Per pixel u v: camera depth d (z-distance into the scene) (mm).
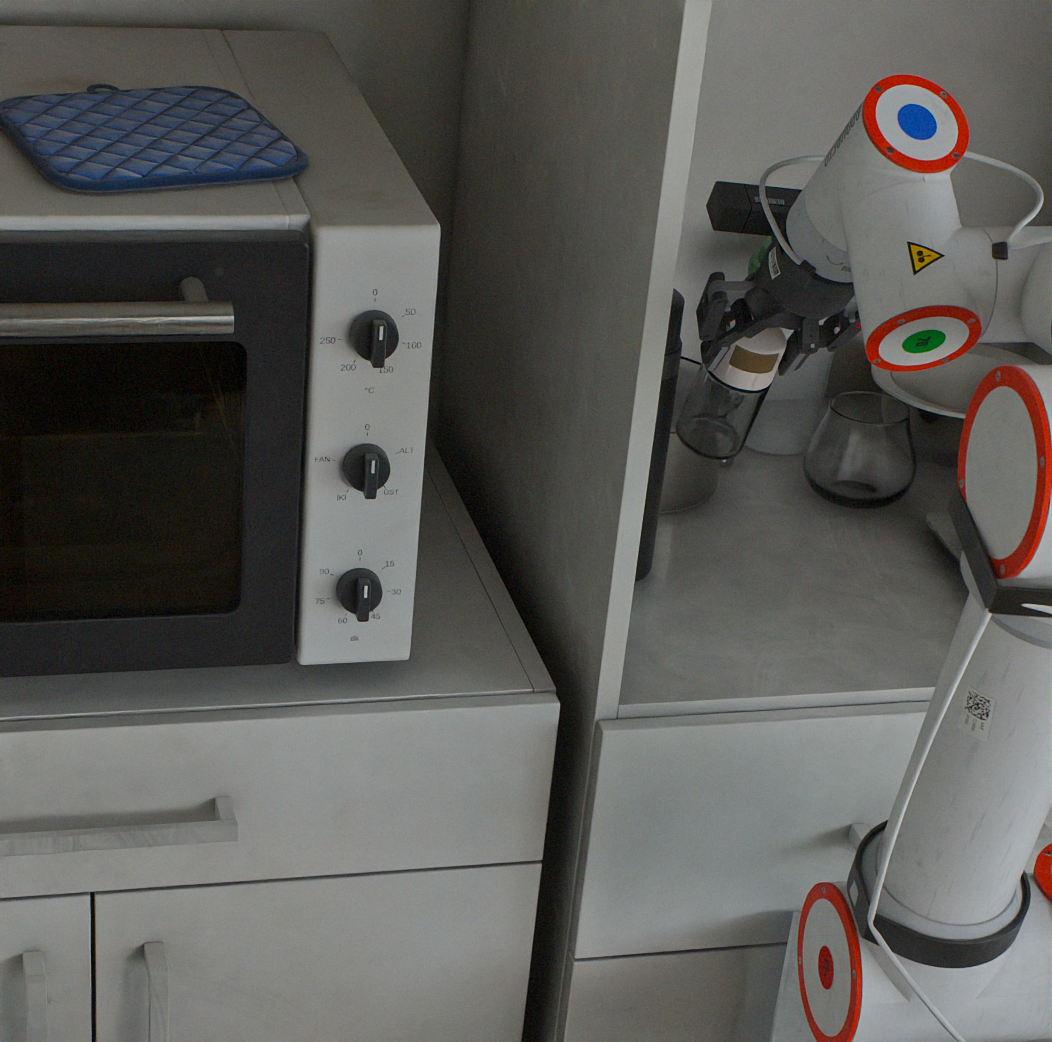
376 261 1663
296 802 1851
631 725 1851
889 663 1939
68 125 1736
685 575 2039
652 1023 2019
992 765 1464
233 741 1807
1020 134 2257
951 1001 1605
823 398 2365
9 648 1762
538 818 1911
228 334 1603
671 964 1987
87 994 1909
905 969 1587
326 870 1893
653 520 1992
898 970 1575
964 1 2174
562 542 1911
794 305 1848
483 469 2141
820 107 2198
